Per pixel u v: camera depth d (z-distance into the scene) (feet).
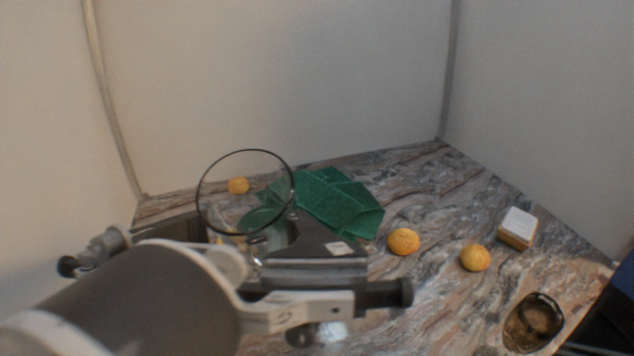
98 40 1.621
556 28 1.584
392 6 2.406
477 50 2.551
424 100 3.171
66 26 1.209
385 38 2.580
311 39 2.349
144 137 2.221
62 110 1.219
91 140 1.601
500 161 2.649
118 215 1.899
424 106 3.218
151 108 2.122
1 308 0.559
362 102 2.890
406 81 2.941
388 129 3.199
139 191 2.391
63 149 1.213
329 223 1.717
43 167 1.000
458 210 2.238
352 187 2.157
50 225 0.989
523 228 1.845
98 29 1.576
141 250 0.231
